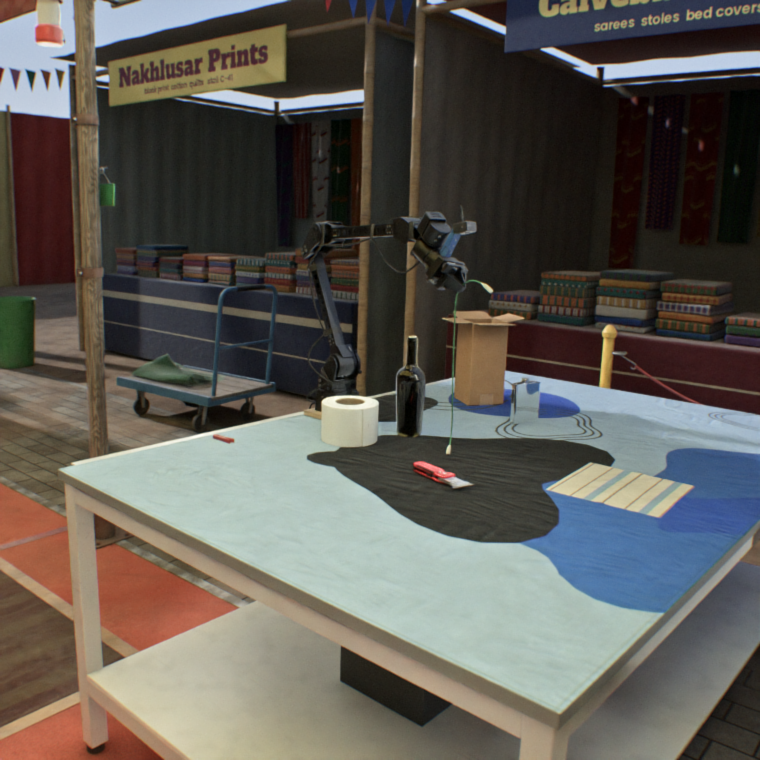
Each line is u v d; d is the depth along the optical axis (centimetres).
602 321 436.3
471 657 104.2
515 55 535.0
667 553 139.7
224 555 135.2
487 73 512.0
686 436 220.9
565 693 96.4
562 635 110.5
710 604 228.0
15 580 278.4
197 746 159.7
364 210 499.6
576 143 630.6
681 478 182.9
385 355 547.8
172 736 162.5
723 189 591.3
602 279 432.0
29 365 671.7
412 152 468.6
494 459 193.9
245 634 204.8
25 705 206.7
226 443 200.6
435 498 165.1
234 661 191.9
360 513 155.3
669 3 357.8
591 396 270.5
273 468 181.7
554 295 452.8
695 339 403.5
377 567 131.0
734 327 389.5
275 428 216.6
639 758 159.5
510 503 163.3
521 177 567.1
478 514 156.6
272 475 176.7
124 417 511.6
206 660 191.8
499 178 544.6
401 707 172.0
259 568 129.2
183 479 172.0
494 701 100.1
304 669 189.5
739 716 211.0
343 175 837.0
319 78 693.3
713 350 385.5
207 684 181.7
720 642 206.5
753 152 574.9
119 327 732.4
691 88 603.5
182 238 828.8
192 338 660.7
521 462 192.1
